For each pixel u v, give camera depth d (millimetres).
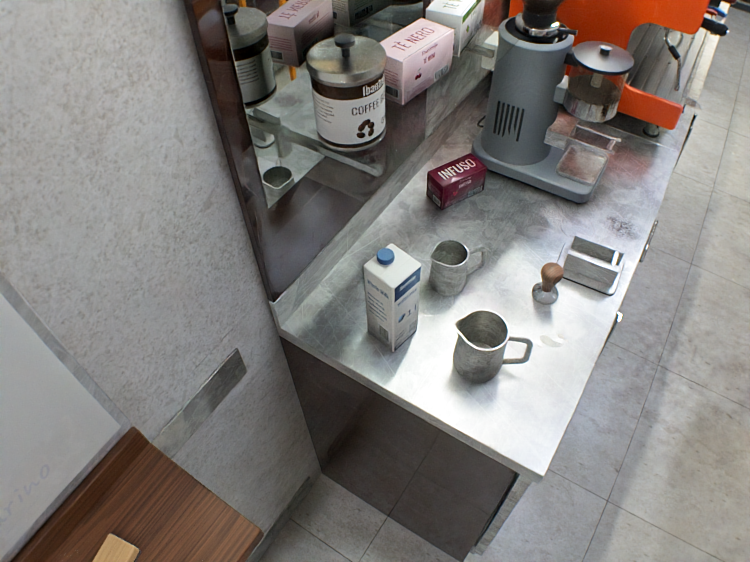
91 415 715
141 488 816
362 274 1172
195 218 772
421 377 1012
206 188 765
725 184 2616
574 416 1888
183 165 708
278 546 1655
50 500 704
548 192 1311
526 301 1111
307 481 1706
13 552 703
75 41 503
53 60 492
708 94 3134
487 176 1354
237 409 1118
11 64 457
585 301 1104
